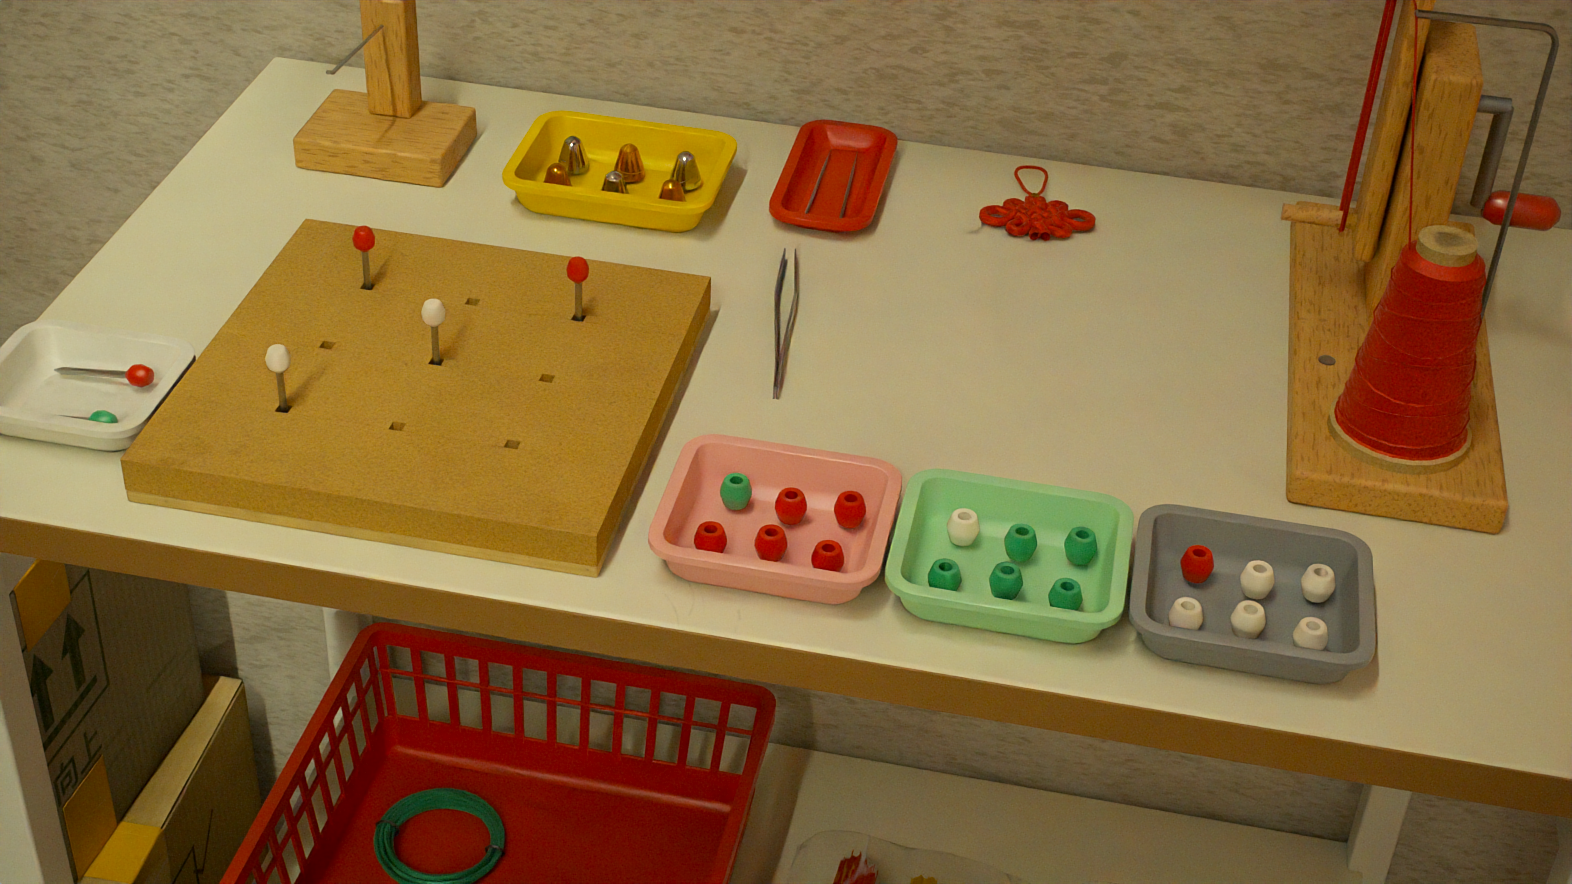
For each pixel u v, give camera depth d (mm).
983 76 1141
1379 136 951
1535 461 943
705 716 1455
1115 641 833
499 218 1074
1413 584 869
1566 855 829
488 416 898
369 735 1373
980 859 1358
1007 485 875
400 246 1006
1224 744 807
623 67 1180
